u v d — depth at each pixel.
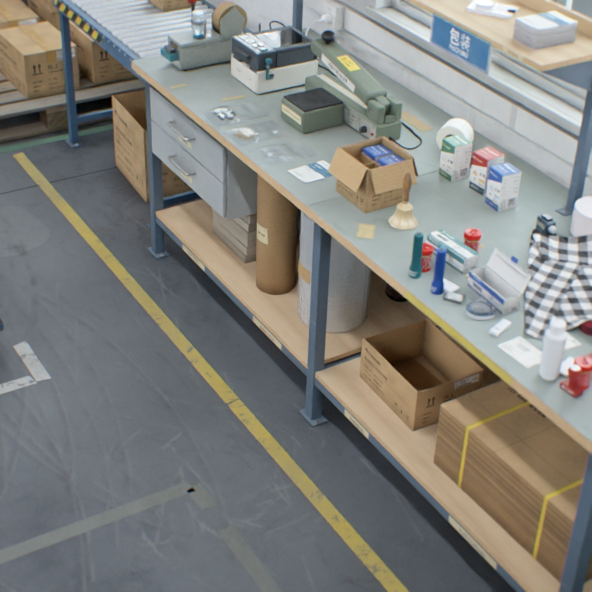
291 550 3.321
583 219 3.211
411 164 3.320
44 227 4.770
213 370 4.008
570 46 3.108
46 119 5.471
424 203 3.395
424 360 3.754
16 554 3.272
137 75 4.509
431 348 3.715
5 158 5.266
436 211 3.357
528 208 3.391
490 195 3.377
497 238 3.242
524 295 3.005
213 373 3.994
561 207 3.403
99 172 5.185
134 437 3.705
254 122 3.811
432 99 4.010
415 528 3.411
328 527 3.402
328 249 3.461
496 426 3.164
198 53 4.130
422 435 3.453
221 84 4.058
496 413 3.210
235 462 3.623
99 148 5.381
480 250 3.185
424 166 3.591
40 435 3.697
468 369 3.554
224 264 4.206
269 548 3.325
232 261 4.225
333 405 3.873
